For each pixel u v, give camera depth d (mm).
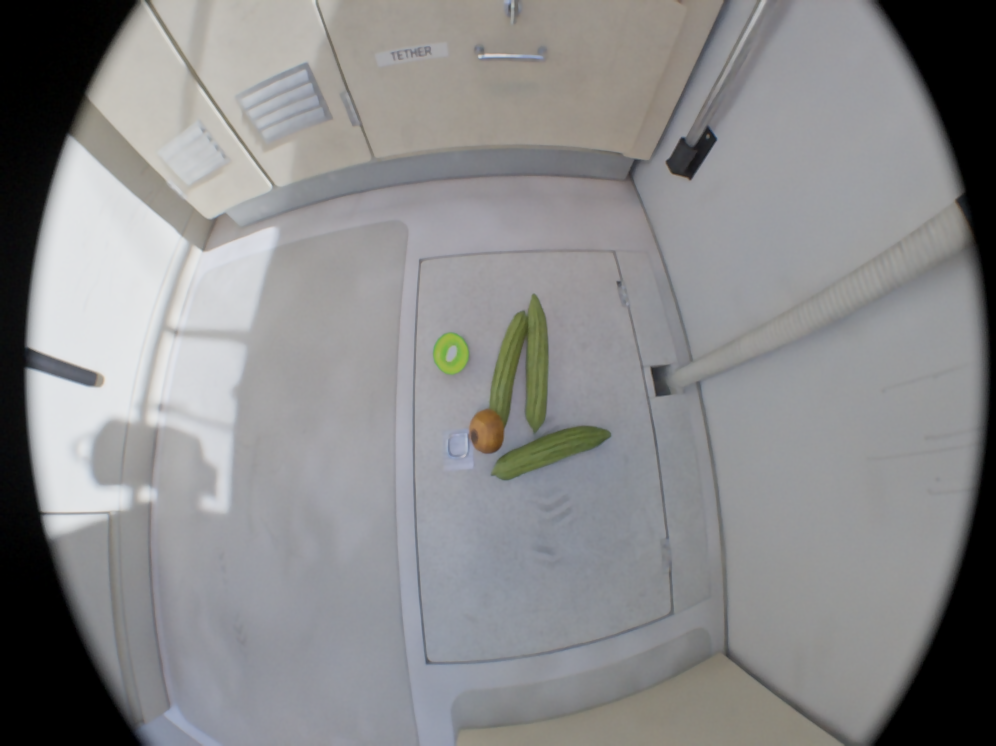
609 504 334
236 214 406
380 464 332
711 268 337
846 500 141
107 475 177
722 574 304
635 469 348
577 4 201
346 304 395
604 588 302
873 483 115
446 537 313
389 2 179
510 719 245
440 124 336
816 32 89
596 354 393
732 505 308
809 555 174
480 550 311
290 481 314
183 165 227
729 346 271
